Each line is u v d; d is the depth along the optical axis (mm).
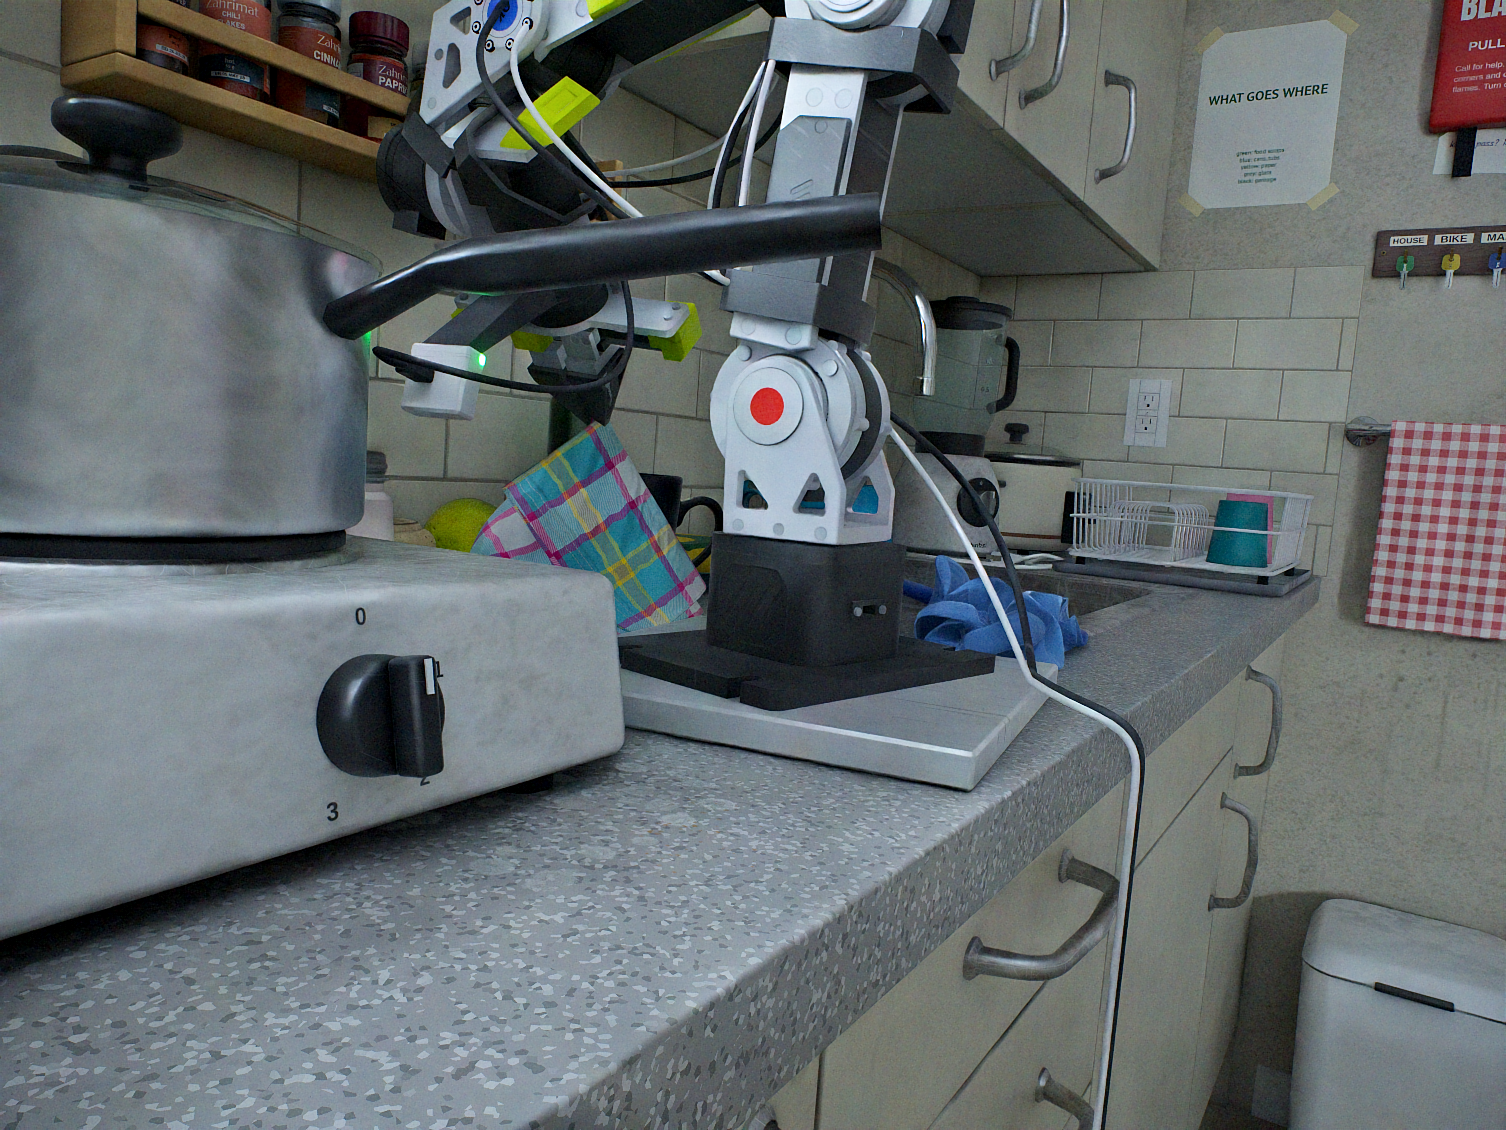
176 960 236
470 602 332
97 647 238
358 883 284
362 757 279
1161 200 1764
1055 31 1235
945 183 1357
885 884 314
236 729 264
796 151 503
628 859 314
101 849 236
